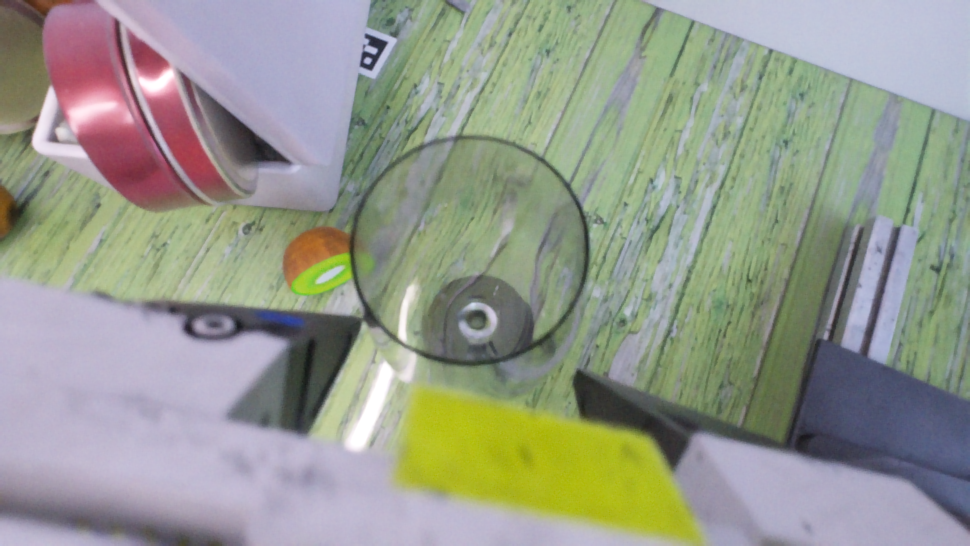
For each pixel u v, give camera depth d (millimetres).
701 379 319
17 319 58
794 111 366
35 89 341
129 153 193
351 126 362
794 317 329
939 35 316
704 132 361
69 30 181
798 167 355
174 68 185
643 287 334
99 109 183
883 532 64
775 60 376
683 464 77
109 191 350
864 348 299
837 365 286
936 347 324
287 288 333
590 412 124
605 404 114
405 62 375
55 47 178
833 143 360
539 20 384
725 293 333
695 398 316
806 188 351
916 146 359
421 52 377
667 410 101
